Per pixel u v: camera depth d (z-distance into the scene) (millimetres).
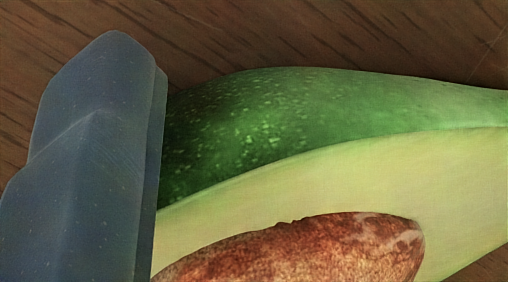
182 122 143
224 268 143
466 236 177
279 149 135
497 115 152
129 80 130
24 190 119
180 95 153
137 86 130
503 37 168
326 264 146
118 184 113
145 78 133
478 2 161
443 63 173
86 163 112
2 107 176
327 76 151
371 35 166
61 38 162
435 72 175
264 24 162
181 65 169
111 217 109
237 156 135
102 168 113
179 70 171
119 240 107
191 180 134
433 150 148
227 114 141
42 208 112
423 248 164
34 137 133
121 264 105
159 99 135
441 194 160
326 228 148
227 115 141
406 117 143
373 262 151
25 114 178
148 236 114
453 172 156
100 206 109
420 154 147
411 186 154
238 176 133
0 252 113
